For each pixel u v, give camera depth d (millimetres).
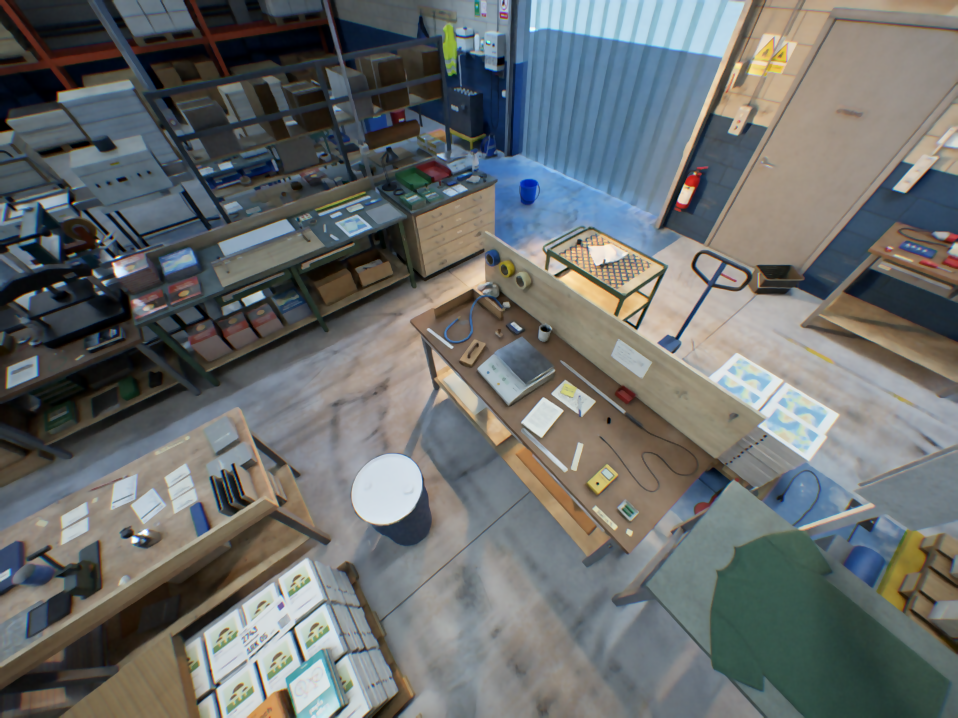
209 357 3136
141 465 1841
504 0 4854
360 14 7726
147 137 5941
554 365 2183
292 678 1370
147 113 5775
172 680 1394
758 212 3761
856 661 1337
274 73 2759
